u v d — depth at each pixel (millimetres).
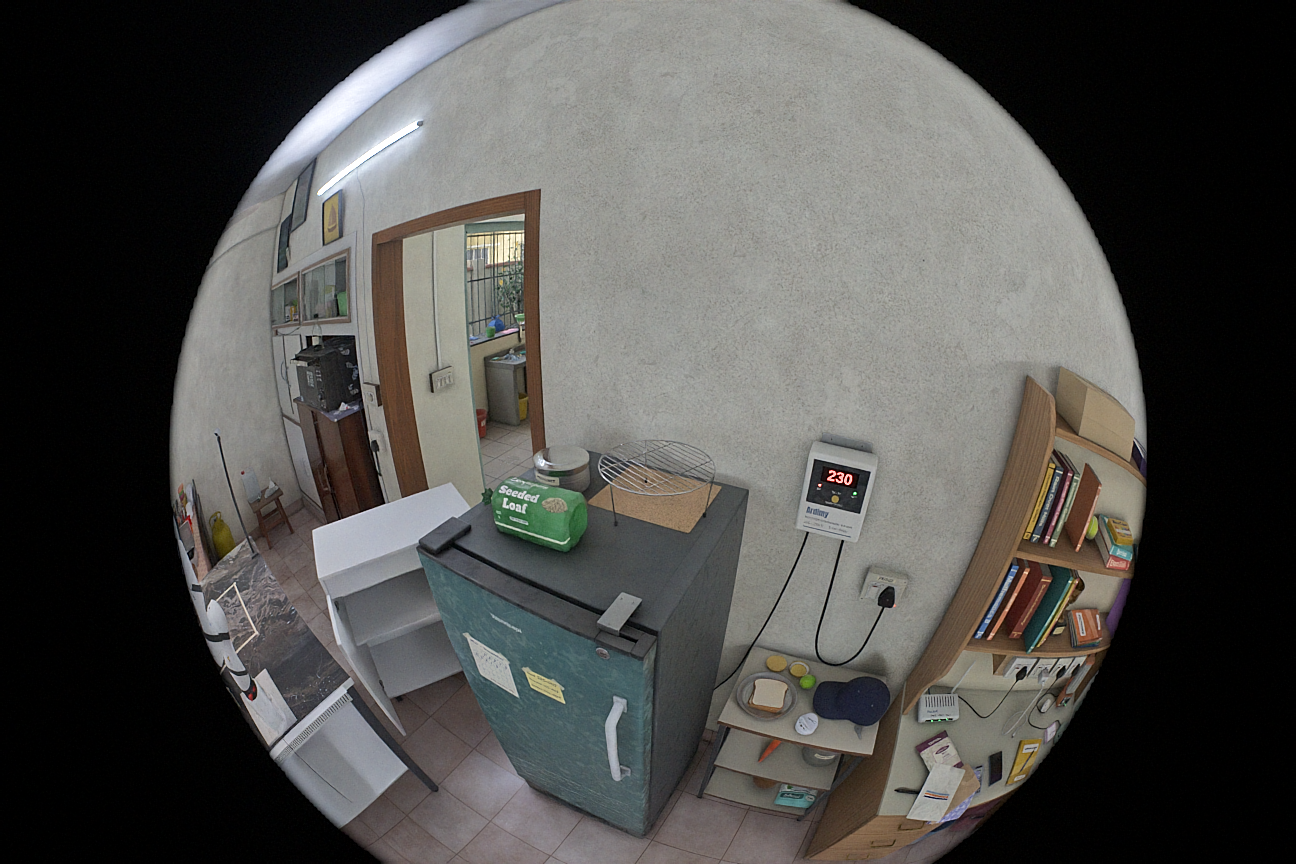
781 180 885
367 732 1337
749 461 1210
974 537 987
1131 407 542
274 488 2697
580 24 819
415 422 2057
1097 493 604
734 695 1253
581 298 1235
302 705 792
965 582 992
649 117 932
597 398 1342
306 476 2922
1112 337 541
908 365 931
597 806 1193
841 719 1107
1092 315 581
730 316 1081
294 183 1826
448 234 1999
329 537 1560
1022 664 842
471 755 1596
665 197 1019
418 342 2048
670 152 959
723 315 1088
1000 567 766
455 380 2362
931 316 860
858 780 1173
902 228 808
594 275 1190
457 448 2491
